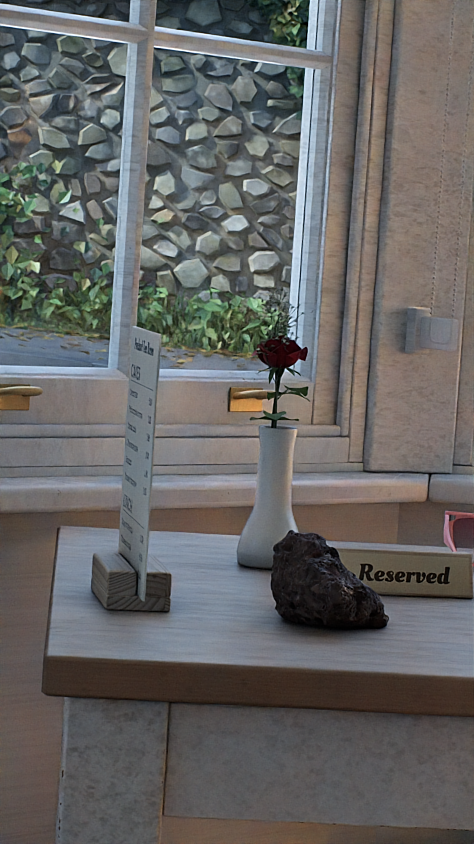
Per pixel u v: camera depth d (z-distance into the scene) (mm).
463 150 2487
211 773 1529
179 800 1529
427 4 2521
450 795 1543
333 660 1539
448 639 1659
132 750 1517
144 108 2329
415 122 2528
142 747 1517
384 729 1535
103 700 1513
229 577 1905
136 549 1712
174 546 2082
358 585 1676
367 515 2563
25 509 2173
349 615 1647
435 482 2525
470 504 2536
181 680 1498
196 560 1997
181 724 1525
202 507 2320
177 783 1528
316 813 1537
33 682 2283
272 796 1534
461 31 2538
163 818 2413
